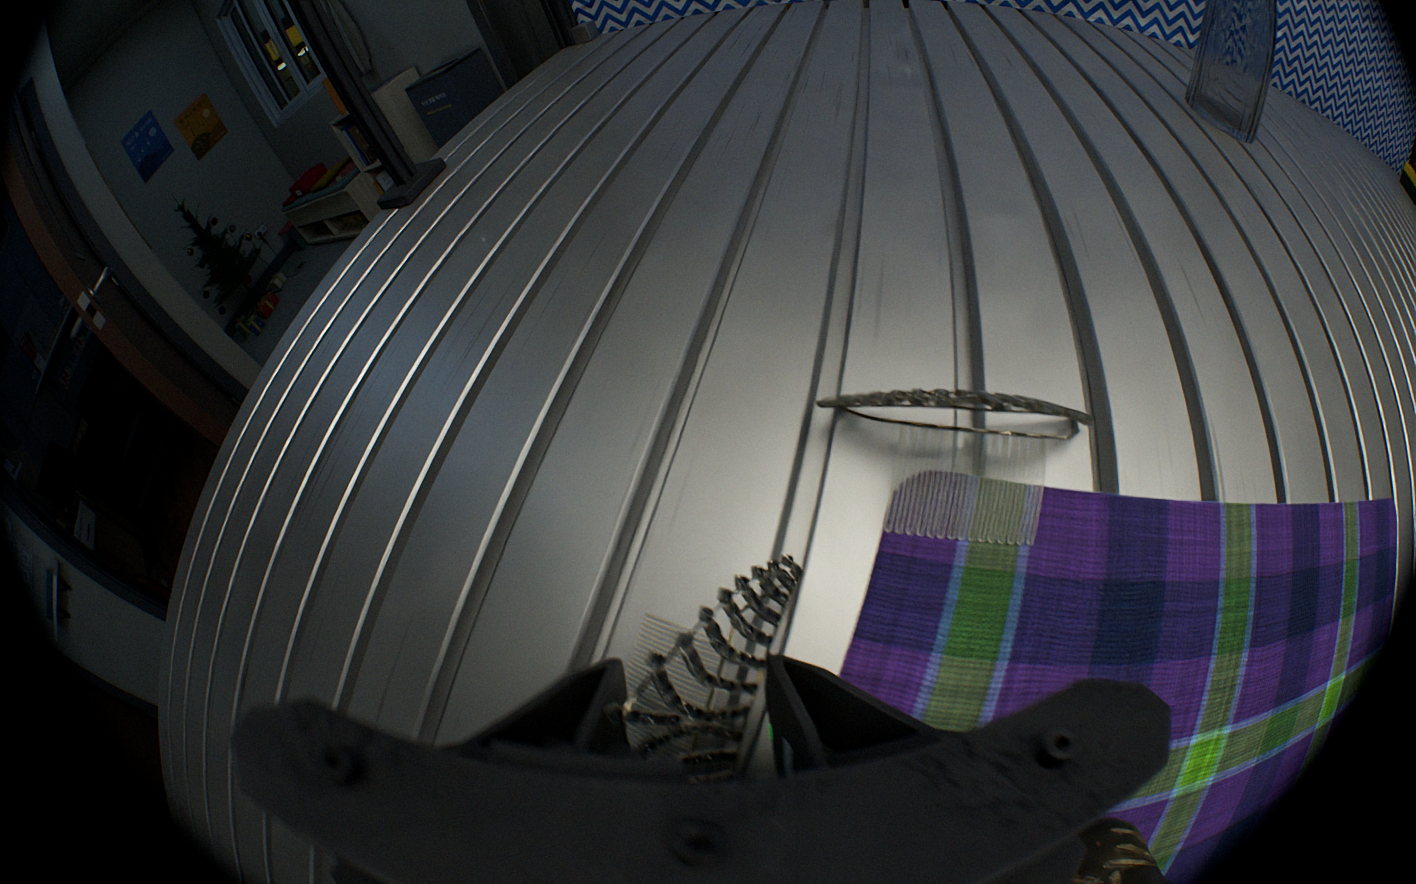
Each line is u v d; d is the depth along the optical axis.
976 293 0.161
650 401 0.164
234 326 2.285
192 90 1.488
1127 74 0.256
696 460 0.146
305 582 0.137
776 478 0.136
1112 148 0.197
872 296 0.171
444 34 1.514
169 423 1.635
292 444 0.197
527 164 0.337
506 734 0.058
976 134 0.227
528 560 0.134
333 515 0.159
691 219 0.227
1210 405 0.101
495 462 0.161
